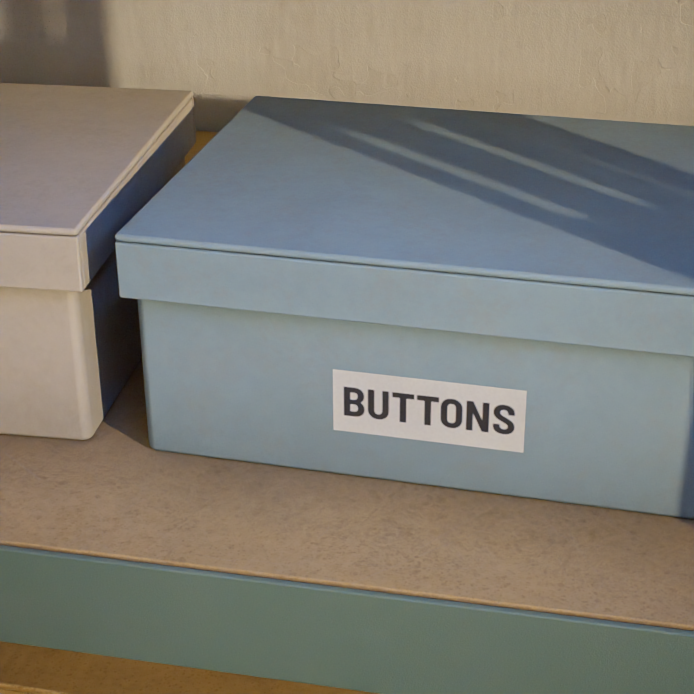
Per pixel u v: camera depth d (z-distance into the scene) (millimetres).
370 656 500
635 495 525
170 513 531
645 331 491
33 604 522
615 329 493
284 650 507
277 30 881
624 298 488
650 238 518
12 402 573
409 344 520
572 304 493
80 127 631
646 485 522
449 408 527
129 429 585
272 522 526
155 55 905
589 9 835
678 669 475
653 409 508
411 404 530
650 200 550
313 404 542
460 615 484
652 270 493
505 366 515
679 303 484
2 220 538
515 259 503
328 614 496
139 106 657
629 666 479
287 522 525
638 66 844
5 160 595
